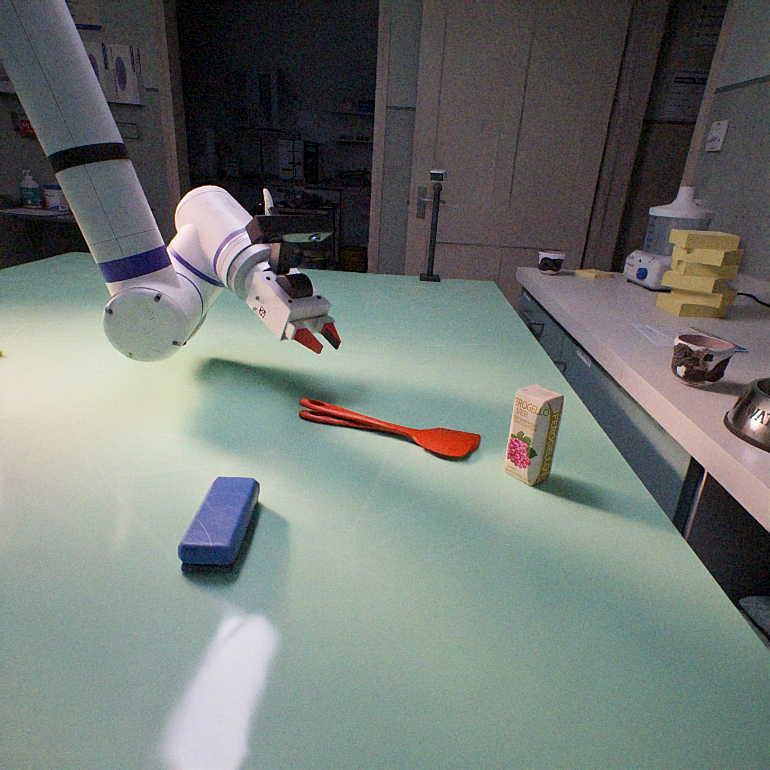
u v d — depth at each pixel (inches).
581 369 45.84
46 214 104.47
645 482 33.57
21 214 102.23
